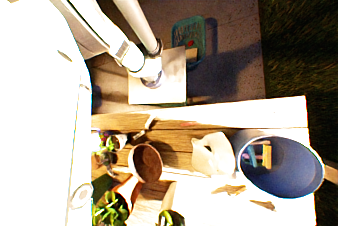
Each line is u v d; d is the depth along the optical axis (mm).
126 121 402
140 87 560
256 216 263
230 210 284
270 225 254
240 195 263
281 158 238
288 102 236
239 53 962
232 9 972
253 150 234
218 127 289
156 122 356
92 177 481
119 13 1440
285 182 210
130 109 1418
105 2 1525
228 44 991
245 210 273
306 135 227
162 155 351
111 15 1491
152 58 323
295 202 236
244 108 266
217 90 1035
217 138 249
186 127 320
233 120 275
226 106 280
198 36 1084
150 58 326
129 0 169
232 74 986
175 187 300
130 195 295
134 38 1364
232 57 982
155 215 350
